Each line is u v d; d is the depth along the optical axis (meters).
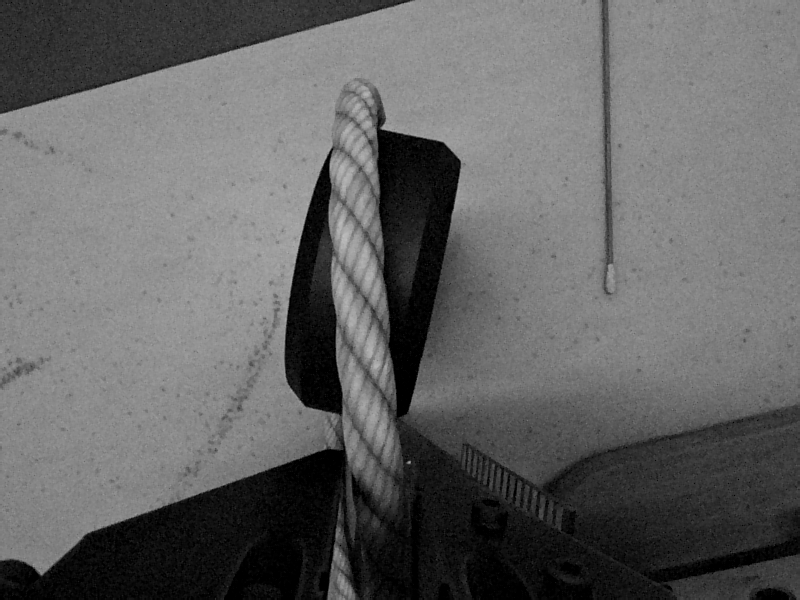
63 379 0.310
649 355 0.295
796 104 0.286
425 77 0.293
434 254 0.136
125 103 0.301
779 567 0.239
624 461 0.266
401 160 0.144
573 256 0.295
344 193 0.118
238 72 0.297
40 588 0.062
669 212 0.291
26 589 0.061
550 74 0.291
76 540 0.314
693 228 0.291
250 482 0.098
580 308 0.296
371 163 0.124
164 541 0.075
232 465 0.308
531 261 0.296
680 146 0.290
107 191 0.304
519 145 0.293
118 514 0.312
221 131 0.299
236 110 0.298
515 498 0.172
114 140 0.302
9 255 0.308
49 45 1.105
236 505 0.088
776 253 0.290
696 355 0.294
